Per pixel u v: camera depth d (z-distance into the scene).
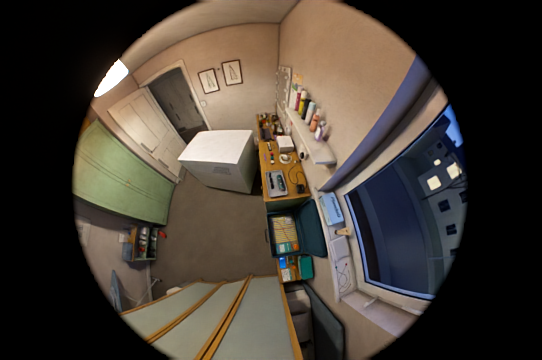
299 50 0.450
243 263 1.310
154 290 0.817
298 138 1.010
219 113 1.644
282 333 0.254
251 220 1.628
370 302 0.230
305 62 0.464
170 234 1.425
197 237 1.455
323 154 0.515
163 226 1.480
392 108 0.160
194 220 1.590
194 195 1.821
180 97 1.971
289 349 0.149
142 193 1.038
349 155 0.397
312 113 0.564
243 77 1.143
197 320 0.313
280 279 0.882
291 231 1.107
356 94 0.252
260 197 1.813
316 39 0.254
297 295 0.777
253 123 2.010
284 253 1.009
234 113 1.720
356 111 0.288
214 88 1.187
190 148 1.143
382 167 0.324
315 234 0.791
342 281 0.456
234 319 0.365
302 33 0.304
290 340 0.201
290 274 0.905
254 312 0.450
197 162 1.062
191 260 1.259
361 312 0.212
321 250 0.690
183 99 2.072
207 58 0.737
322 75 0.382
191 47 0.507
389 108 0.164
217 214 1.661
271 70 1.092
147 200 1.131
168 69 0.623
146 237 1.086
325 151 0.527
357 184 0.498
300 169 1.015
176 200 1.760
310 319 0.575
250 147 1.324
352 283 0.436
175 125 2.730
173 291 0.650
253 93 1.425
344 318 0.290
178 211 1.651
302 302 0.690
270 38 0.638
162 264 1.127
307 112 0.575
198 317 0.347
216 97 1.347
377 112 0.203
